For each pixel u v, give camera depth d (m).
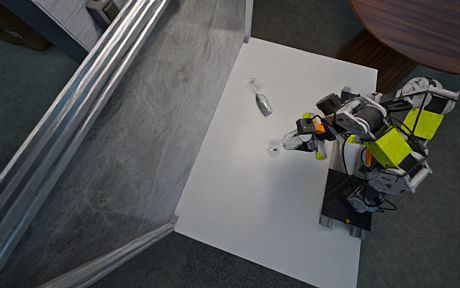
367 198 0.599
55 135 0.205
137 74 0.331
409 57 1.091
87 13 0.521
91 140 0.280
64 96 0.221
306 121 0.484
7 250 0.188
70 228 0.292
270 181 0.842
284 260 0.741
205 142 0.902
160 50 0.374
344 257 0.744
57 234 0.272
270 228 0.779
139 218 0.506
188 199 0.817
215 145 0.897
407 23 1.177
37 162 0.195
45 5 0.428
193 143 0.767
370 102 0.448
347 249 0.753
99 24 0.563
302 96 0.986
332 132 0.529
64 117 0.220
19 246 0.226
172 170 0.633
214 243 0.761
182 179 0.771
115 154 0.339
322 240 0.764
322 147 0.563
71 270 0.318
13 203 0.182
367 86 1.005
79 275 0.313
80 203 0.296
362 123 0.422
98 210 0.341
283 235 0.770
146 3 0.272
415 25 1.171
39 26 0.505
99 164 0.309
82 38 0.528
